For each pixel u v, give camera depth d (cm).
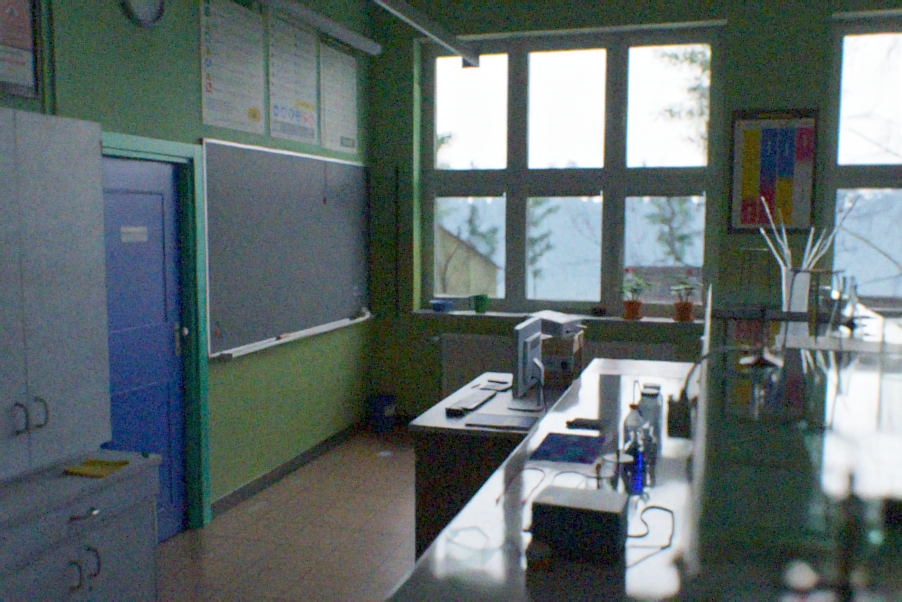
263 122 526.4
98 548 313.1
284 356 563.1
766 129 606.0
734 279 622.2
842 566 72.5
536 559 201.4
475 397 445.6
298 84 568.5
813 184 600.5
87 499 303.9
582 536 205.8
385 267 699.7
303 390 591.0
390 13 678.6
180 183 455.8
